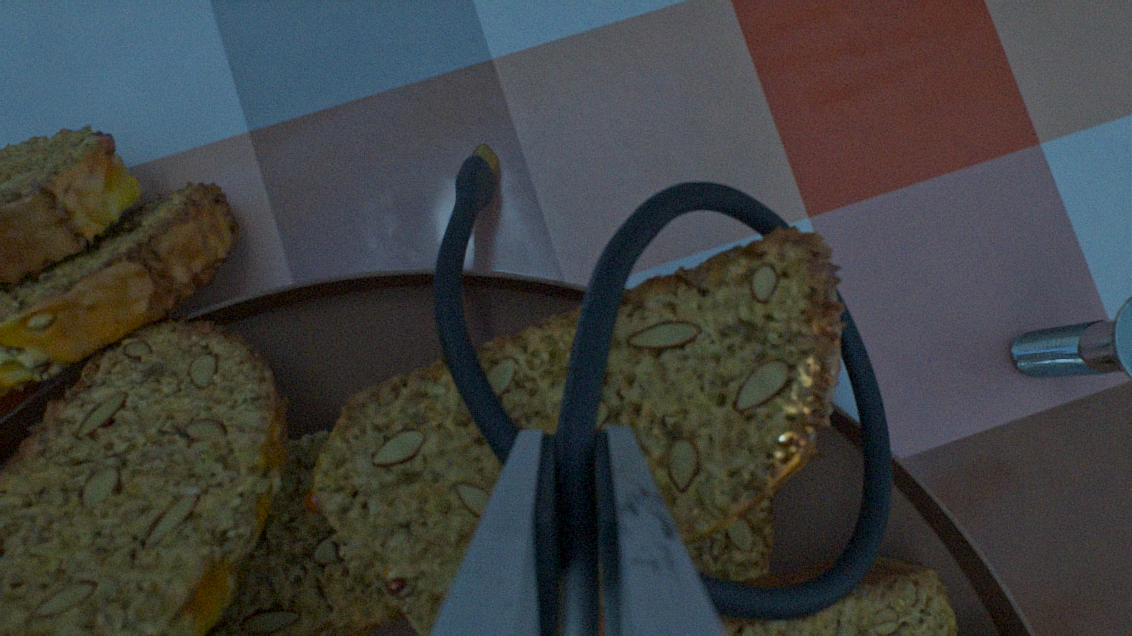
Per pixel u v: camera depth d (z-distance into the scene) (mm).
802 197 227
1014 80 232
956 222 227
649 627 75
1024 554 218
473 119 227
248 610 195
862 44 232
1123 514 220
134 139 223
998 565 218
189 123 224
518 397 160
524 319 220
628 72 229
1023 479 220
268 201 222
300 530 197
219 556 144
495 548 92
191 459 159
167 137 223
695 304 156
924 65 232
